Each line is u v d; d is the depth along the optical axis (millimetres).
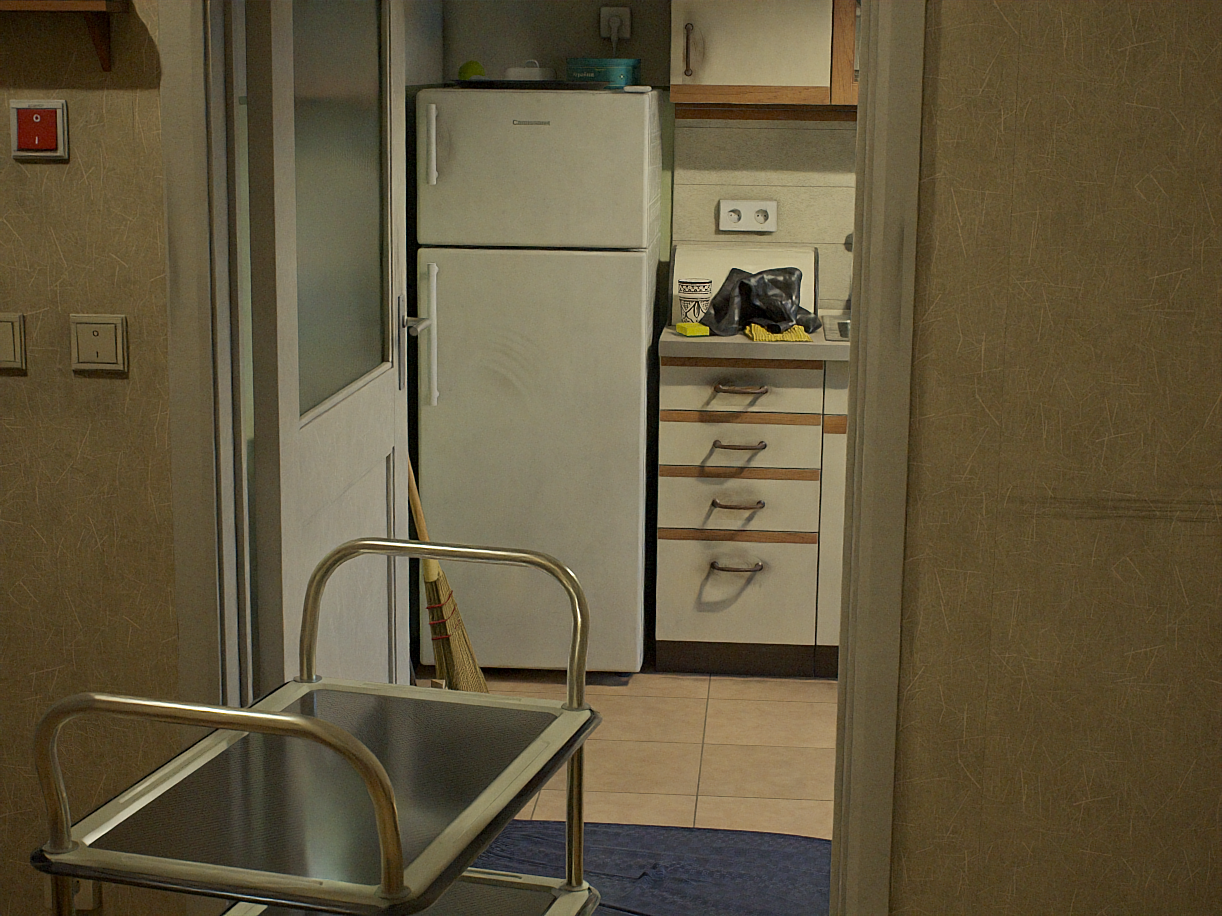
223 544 2917
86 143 2818
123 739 2988
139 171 2820
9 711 2994
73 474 2914
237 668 3013
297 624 3174
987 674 2862
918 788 2903
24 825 3028
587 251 4797
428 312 4788
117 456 2903
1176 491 2789
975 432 2796
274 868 2198
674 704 4873
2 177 2837
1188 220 2717
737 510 4971
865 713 2873
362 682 2839
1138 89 2688
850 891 2930
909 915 2942
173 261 2827
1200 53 2673
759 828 4089
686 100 5032
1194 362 2753
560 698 4908
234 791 2427
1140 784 2875
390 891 2113
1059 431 2786
